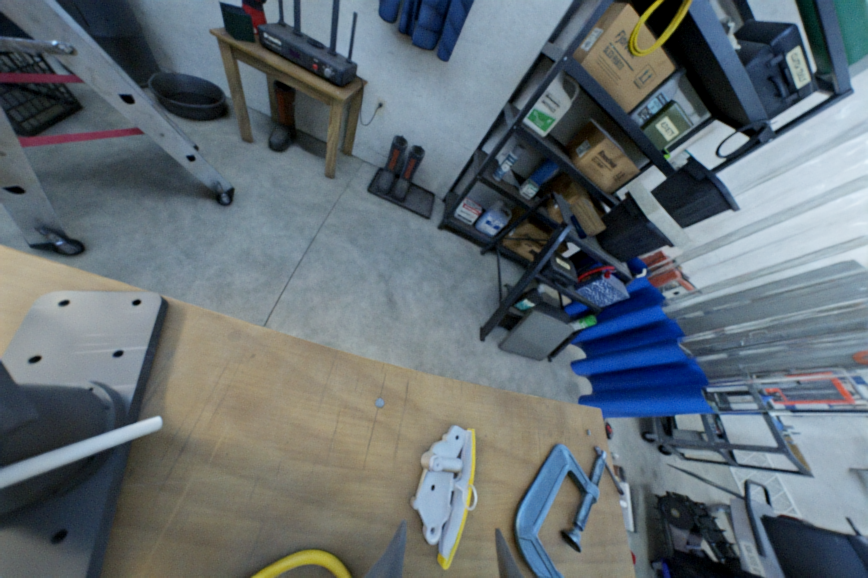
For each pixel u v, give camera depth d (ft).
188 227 3.073
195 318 0.529
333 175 4.821
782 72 2.307
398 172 5.914
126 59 3.324
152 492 0.367
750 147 2.981
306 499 0.469
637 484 4.801
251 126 4.532
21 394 0.225
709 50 2.481
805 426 6.530
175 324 0.503
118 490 0.345
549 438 0.857
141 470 0.373
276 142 4.373
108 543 0.316
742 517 3.223
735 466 4.479
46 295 0.391
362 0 3.185
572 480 0.810
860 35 2.051
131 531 0.334
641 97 2.901
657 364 3.838
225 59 3.089
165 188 3.148
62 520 0.290
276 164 4.371
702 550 3.797
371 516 0.506
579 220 3.954
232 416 0.479
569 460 0.820
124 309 0.445
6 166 1.593
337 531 0.465
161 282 2.628
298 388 0.571
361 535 0.480
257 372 0.543
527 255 6.138
